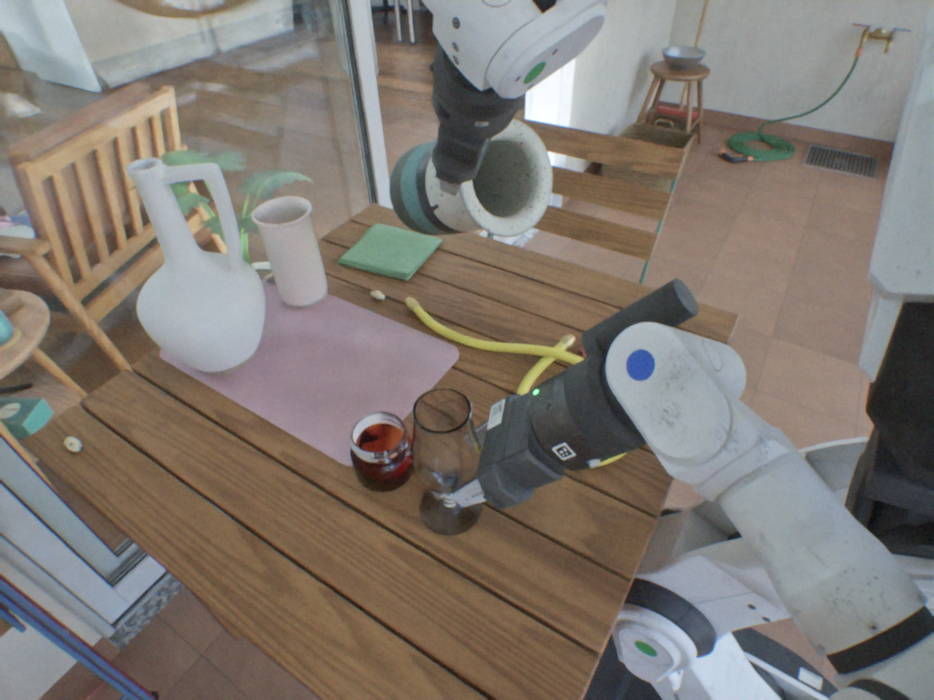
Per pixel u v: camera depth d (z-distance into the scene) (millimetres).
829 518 328
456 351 858
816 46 2930
